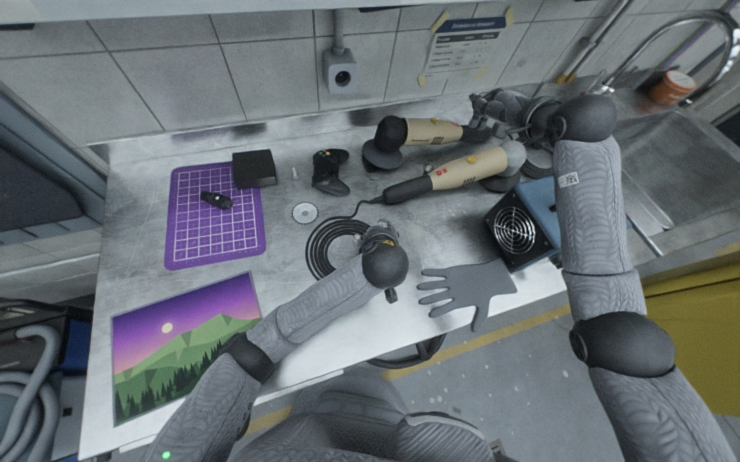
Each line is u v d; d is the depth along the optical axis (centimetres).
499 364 140.0
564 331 151.2
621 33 82.8
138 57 51.1
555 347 146.7
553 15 70.1
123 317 51.7
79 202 73.7
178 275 56.6
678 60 103.3
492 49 73.0
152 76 54.6
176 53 52.4
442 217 69.7
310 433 27.7
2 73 47.2
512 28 69.8
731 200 95.0
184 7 26.6
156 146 66.6
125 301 53.3
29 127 53.9
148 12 26.2
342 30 55.5
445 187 67.8
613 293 31.5
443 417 27.4
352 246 63.5
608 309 32.1
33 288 105.5
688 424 24.8
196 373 48.7
